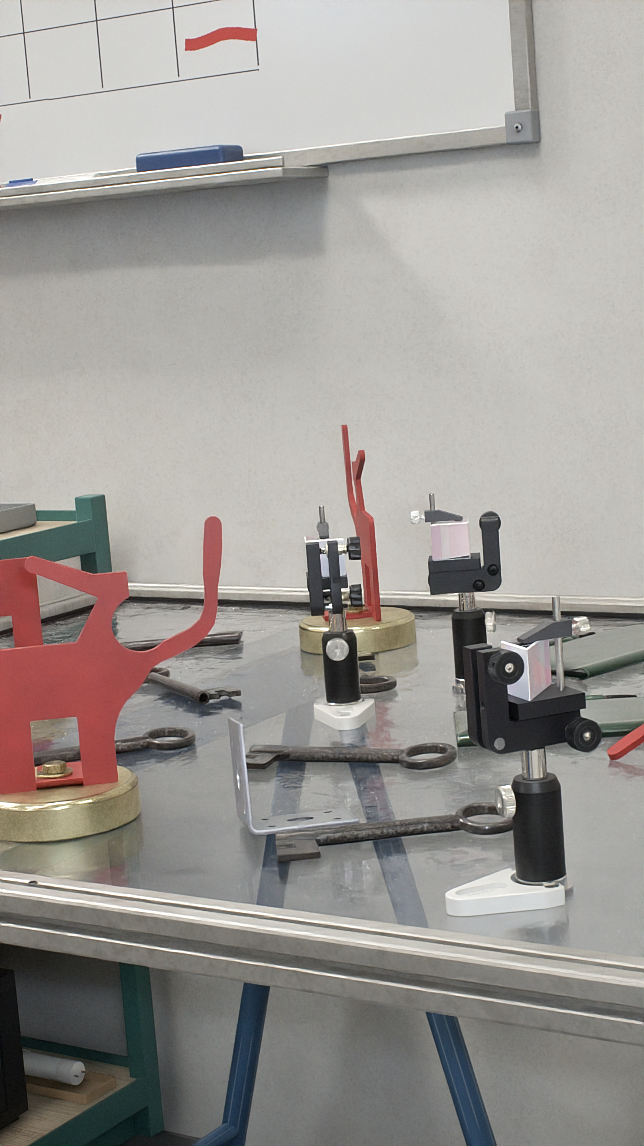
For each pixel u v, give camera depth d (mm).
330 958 940
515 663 974
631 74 1840
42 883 1059
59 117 2194
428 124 1949
